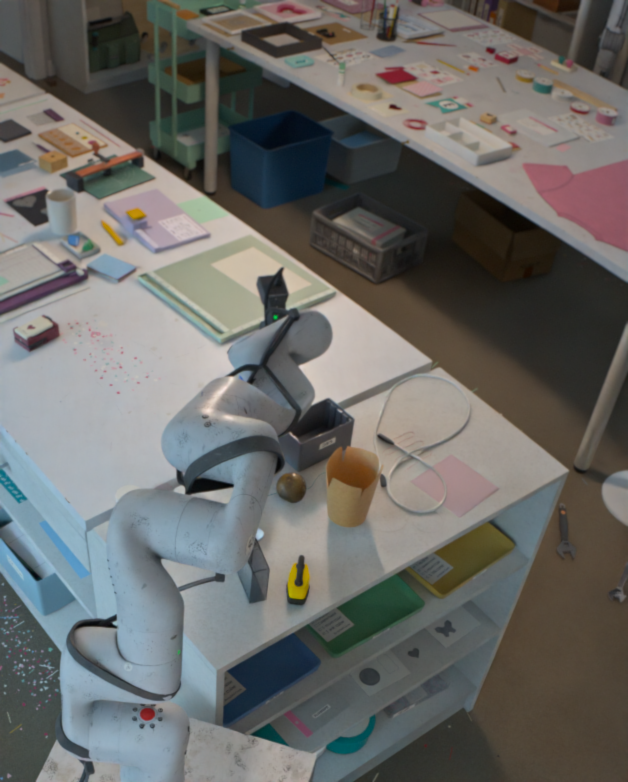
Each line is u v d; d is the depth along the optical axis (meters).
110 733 1.303
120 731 1.302
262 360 1.345
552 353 3.638
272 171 3.973
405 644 2.349
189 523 1.159
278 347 1.356
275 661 1.982
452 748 2.642
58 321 2.154
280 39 3.446
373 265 3.764
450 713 2.680
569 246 4.109
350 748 2.456
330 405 1.924
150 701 1.269
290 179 4.070
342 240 3.814
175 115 3.998
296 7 3.609
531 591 2.958
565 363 3.608
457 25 3.645
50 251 2.295
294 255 3.929
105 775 1.614
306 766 1.638
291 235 4.019
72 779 1.608
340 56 3.367
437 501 1.875
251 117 4.240
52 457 1.903
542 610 2.919
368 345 2.142
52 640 2.787
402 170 4.417
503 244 3.763
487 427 2.005
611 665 2.818
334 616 2.048
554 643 2.852
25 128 2.691
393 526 1.834
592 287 3.929
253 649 1.665
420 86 3.215
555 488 1.983
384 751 2.498
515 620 2.893
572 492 3.209
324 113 4.747
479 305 3.790
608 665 2.817
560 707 2.729
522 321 3.746
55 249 2.301
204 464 1.168
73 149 2.621
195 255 2.305
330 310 2.211
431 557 2.150
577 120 3.168
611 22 3.687
